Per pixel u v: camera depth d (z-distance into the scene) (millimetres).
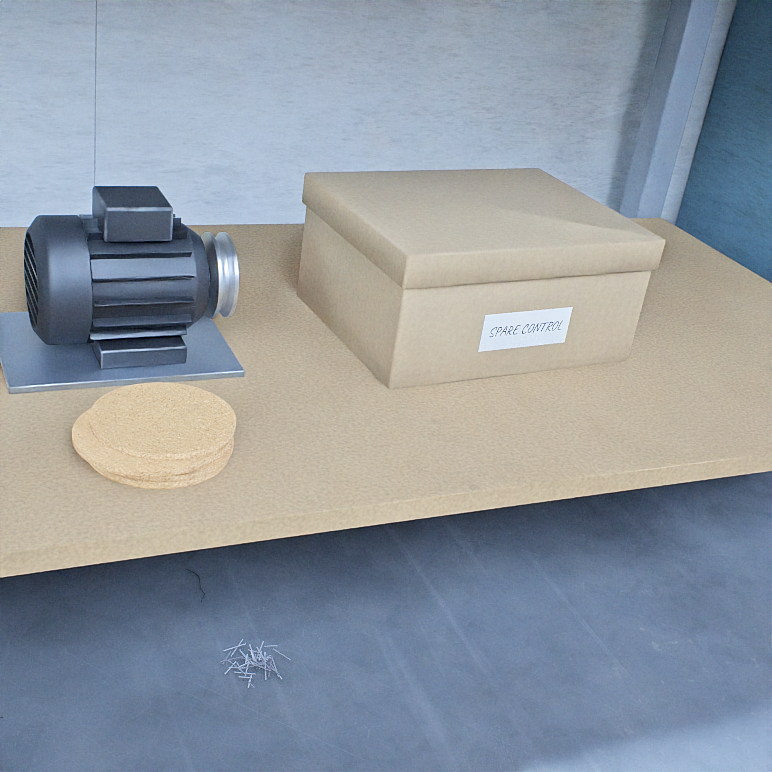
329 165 1305
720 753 876
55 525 688
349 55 1250
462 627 966
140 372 864
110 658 875
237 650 902
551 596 1023
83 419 764
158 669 871
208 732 821
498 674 920
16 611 908
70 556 678
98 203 842
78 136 1173
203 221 1275
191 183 1248
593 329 984
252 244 1154
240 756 805
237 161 1257
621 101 1427
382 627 952
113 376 852
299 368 920
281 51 1217
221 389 870
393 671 905
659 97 1366
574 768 840
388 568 1026
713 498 1220
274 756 809
